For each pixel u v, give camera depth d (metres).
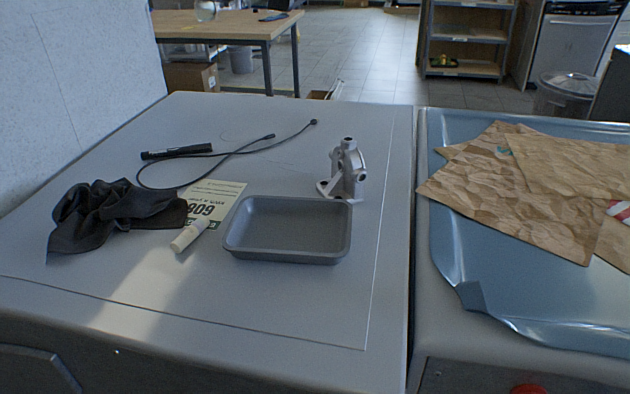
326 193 0.638
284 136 0.847
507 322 0.428
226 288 0.489
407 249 0.546
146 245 0.559
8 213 0.655
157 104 1.025
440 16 4.093
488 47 4.154
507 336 0.421
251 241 0.556
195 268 0.519
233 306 0.465
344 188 0.641
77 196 0.607
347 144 0.598
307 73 4.367
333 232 0.568
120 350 0.447
